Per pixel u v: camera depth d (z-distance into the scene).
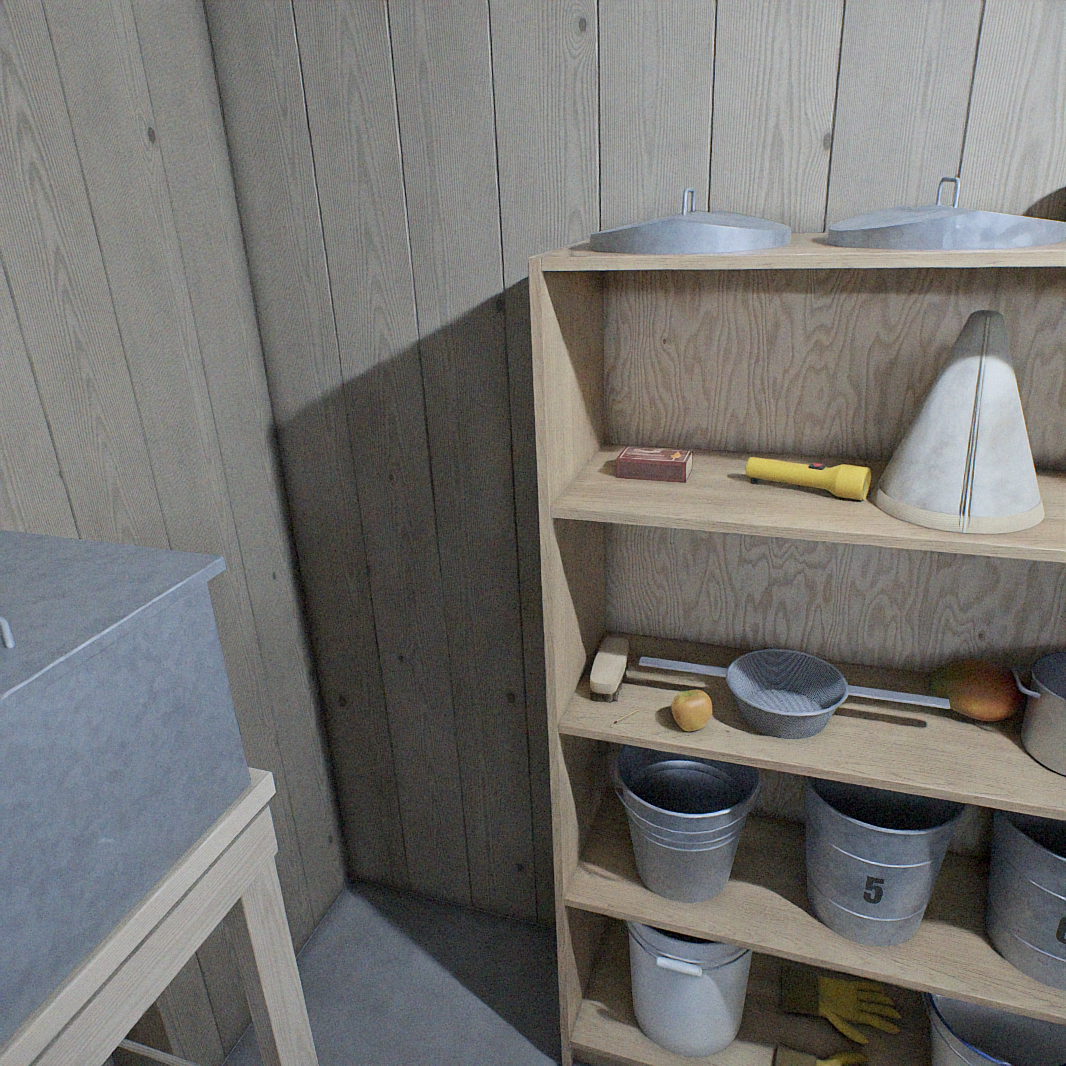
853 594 1.598
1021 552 1.134
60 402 1.359
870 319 1.402
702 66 1.347
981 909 1.609
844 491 1.297
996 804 1.291
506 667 1.952
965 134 1.270
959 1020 1.777
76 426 1.392
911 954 1.524
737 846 1.784
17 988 0.840
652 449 1.475
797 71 1.308
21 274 1.273
